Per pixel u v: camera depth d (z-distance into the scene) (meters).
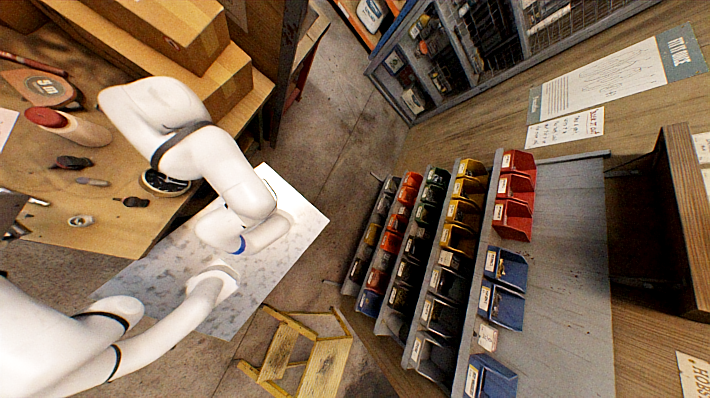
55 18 0.327
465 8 1.388
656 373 0.484
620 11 0.951
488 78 1.648
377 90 2.048
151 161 0.251
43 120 0.306
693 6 0.789
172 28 0.312
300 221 0.853
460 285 0.937
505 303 0.764
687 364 0.460
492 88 1.540
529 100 1.198
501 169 0.874
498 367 0.642
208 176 0.283
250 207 0.300
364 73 1.900
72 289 0.824
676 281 0.457
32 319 0.204
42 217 0.359
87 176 0.391
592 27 1.035
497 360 0.707
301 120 1.496
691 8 0.791
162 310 0.574
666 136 0.557
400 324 0.956
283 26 0.422
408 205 1.465
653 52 0.818
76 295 0.830
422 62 1.765
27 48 0.350
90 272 0.854
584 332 0.585
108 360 0.329
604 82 0.910
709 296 0.398
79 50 0.386
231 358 1.188
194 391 1.075
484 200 1.073
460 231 0.991
